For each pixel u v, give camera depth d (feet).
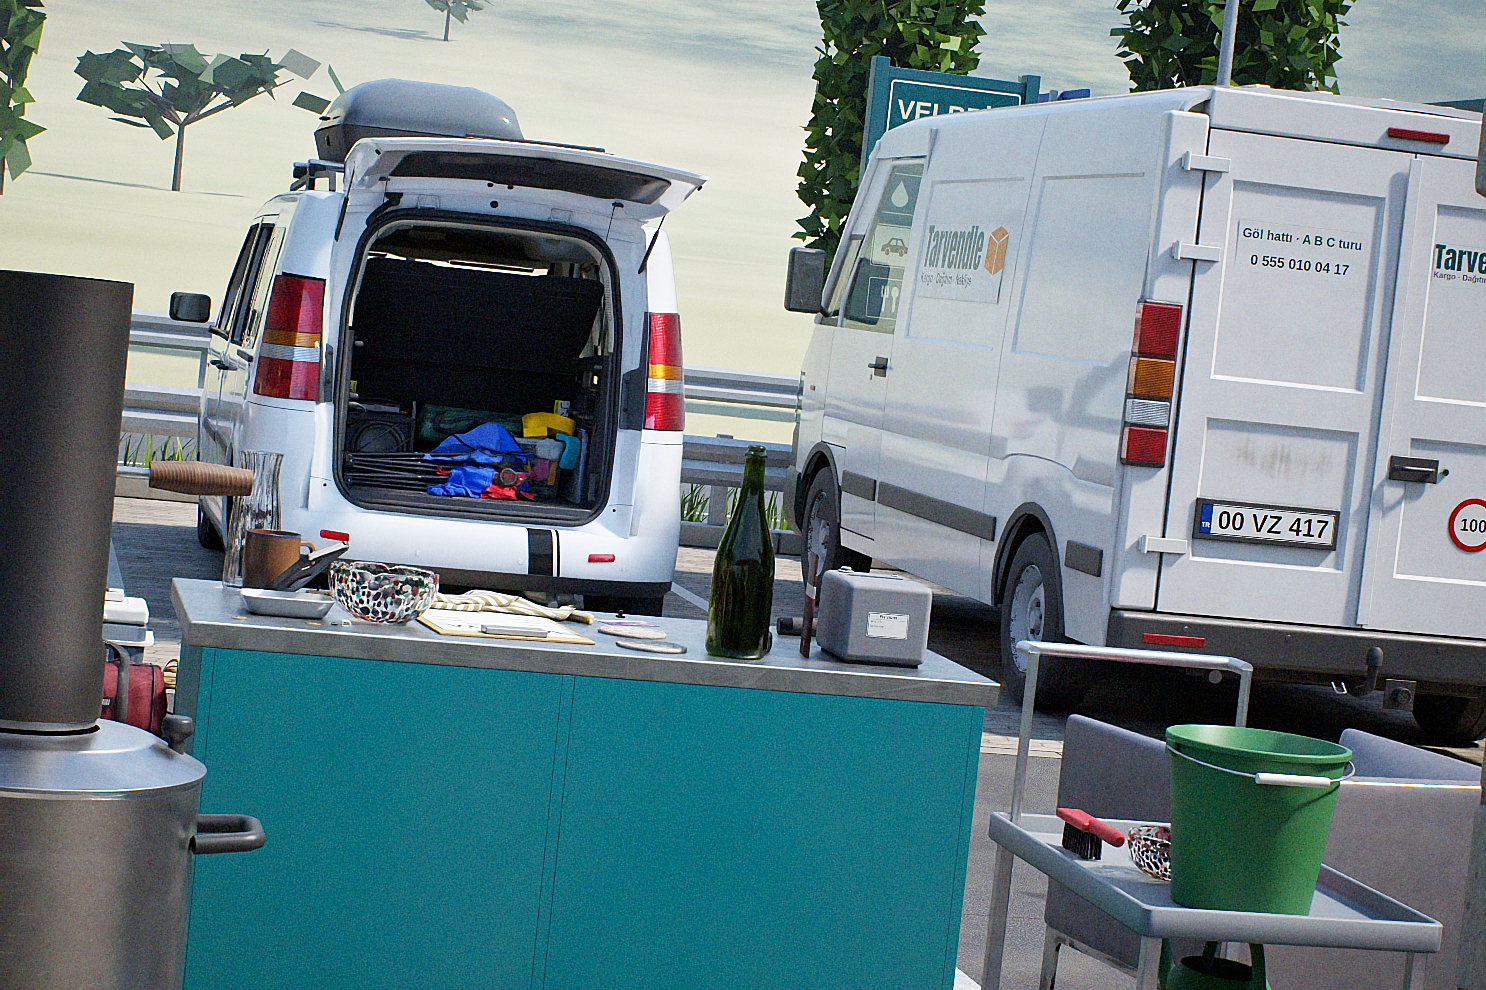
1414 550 38.217
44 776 6.803
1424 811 19.210
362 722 14.068
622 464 40.973
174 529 52.428
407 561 40.016
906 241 59.212
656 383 40.854
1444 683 38.987
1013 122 43.536
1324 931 15.896
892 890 14.682
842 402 49.994
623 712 14.327
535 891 14.307
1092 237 39.450
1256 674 38.425
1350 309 37.772
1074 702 39.991
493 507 40.465
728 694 14.429
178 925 7.109
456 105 42.867
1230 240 37.371
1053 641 39.373
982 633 49.362
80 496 7.004
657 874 14.427
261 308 41.438
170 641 38.053
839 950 14.650
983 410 42.741
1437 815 19.248
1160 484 37.404
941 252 45.796
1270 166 37.383
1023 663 40.640
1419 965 16.089
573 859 14.334
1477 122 37.937
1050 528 39.510
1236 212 37.364
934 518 44.413
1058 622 39.346
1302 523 37.790
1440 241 37.968
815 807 14.566
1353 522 37.969
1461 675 38.312
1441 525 38.265
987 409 42.572
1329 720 42.563
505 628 14.443
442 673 14.129
